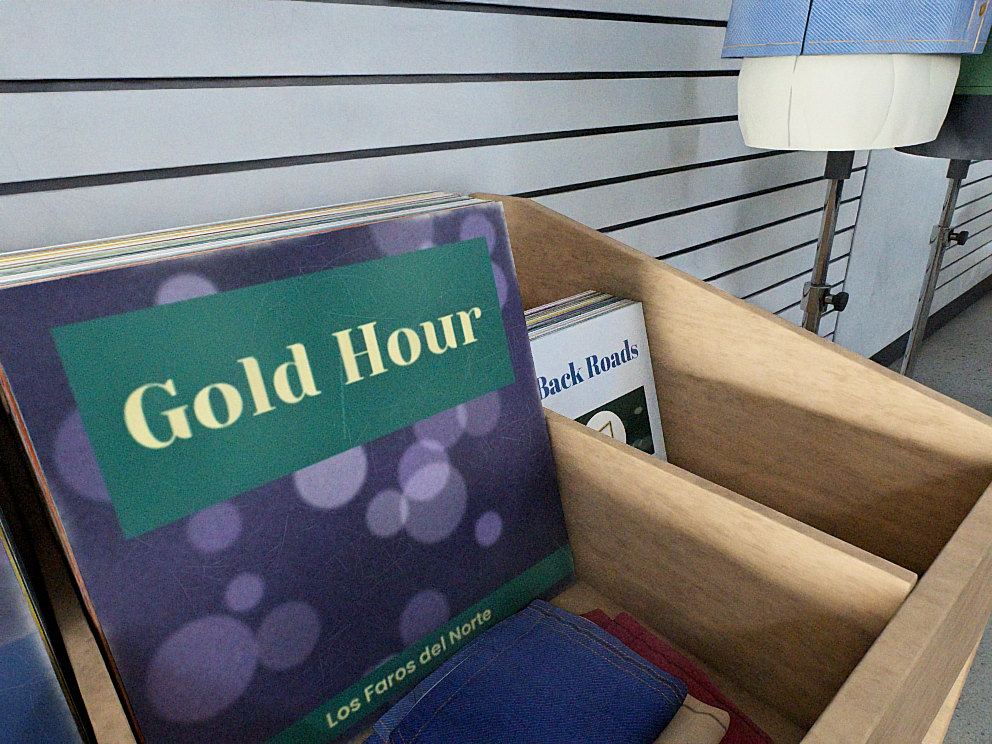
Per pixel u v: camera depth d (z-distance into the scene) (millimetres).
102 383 314
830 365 531
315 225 406
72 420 307
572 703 388
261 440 365
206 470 346
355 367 400
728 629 431
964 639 421
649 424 668
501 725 381
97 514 315
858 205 1706
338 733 402
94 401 312
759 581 400
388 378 415
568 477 511
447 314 442
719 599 429
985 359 2398
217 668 354
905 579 333
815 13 705
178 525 339
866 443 527
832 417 542
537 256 753
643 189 1075
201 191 620
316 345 383
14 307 291
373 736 410
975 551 358
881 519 536
